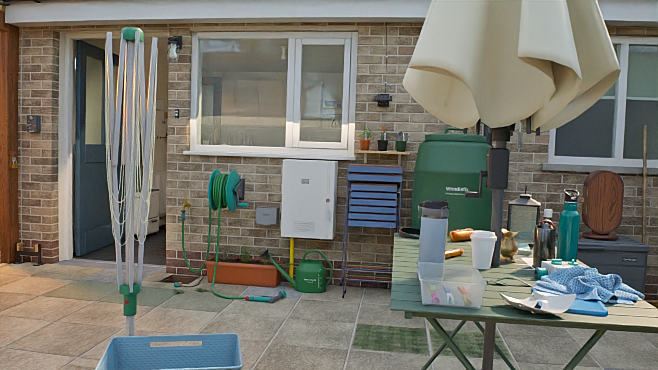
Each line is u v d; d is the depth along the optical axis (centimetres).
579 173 408.9
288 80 442.2
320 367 272.6
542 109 166.5
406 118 425.3
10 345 281.9
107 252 538.8
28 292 384.0
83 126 508.4
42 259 479.9
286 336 316.6
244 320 343.2
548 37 148.1
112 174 250.5
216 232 454.0
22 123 474.8
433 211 154.9
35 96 470.8
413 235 237.2
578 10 170.6
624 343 316.6
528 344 313.2
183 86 450.1
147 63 673.3
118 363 237.4
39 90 469.9
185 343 299.8
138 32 241.0
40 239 479.1
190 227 457.1
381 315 363.5
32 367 255.7
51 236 477.1
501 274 172.8
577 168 404.9
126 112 252.4
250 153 441.6
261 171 445.1
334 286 437.5
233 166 448.3
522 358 291.0
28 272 442.6
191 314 351.3
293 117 442.8
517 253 210.4
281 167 442.9
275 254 447.8
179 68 449.7
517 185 416.2
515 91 172.0
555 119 181.9
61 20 442.7
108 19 436.5
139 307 361.4
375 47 425.3
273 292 412.9
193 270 442.9
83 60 502.4
